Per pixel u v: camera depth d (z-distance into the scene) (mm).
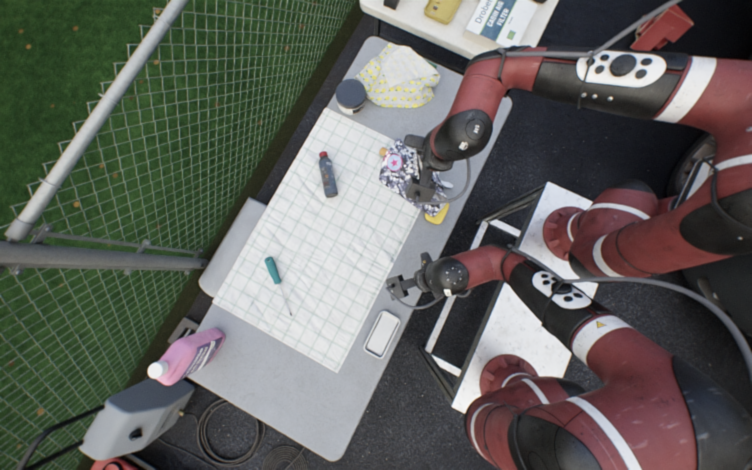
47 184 834
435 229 1079
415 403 1677
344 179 1111
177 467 1642
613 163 1876
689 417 310
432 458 1634
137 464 1647
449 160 616
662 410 319
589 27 2023
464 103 532
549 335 1020
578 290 514
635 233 517
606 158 1881
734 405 314
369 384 1002
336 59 2013
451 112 551
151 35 901
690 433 303
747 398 1660
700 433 300
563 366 1004
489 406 570
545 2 1215
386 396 1685
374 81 1170
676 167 1820
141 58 898
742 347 344
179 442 1662
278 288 1053
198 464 1643
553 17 2038
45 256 895
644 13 2034
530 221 1084
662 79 415
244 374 1012
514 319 1029
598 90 458
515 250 635
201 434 1656
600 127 1913
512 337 1021
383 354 1000
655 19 1896
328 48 2026
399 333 1026
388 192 1101
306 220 1089
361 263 1063
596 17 2034
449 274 660
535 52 472
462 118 524
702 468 294
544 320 519
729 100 390
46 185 833
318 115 1949
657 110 436
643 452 301
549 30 2023
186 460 1647
